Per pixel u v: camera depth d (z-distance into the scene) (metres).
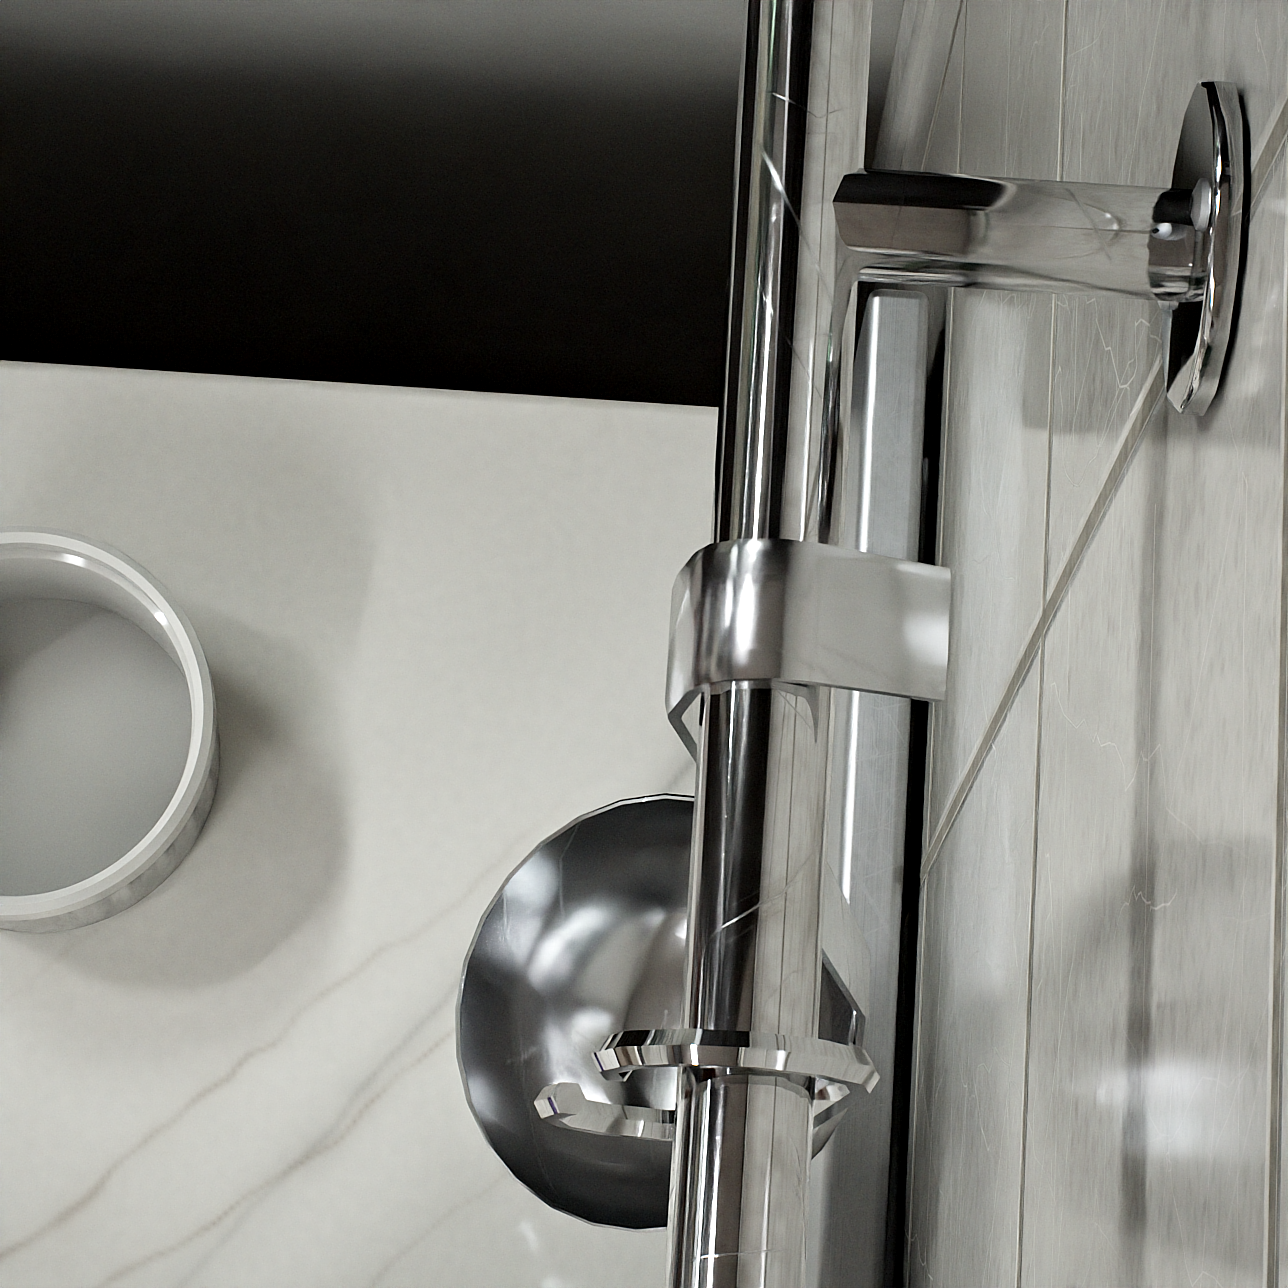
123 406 0.844
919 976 0.719
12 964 0.811
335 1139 0.802
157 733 0.819
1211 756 0.355
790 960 0.344
